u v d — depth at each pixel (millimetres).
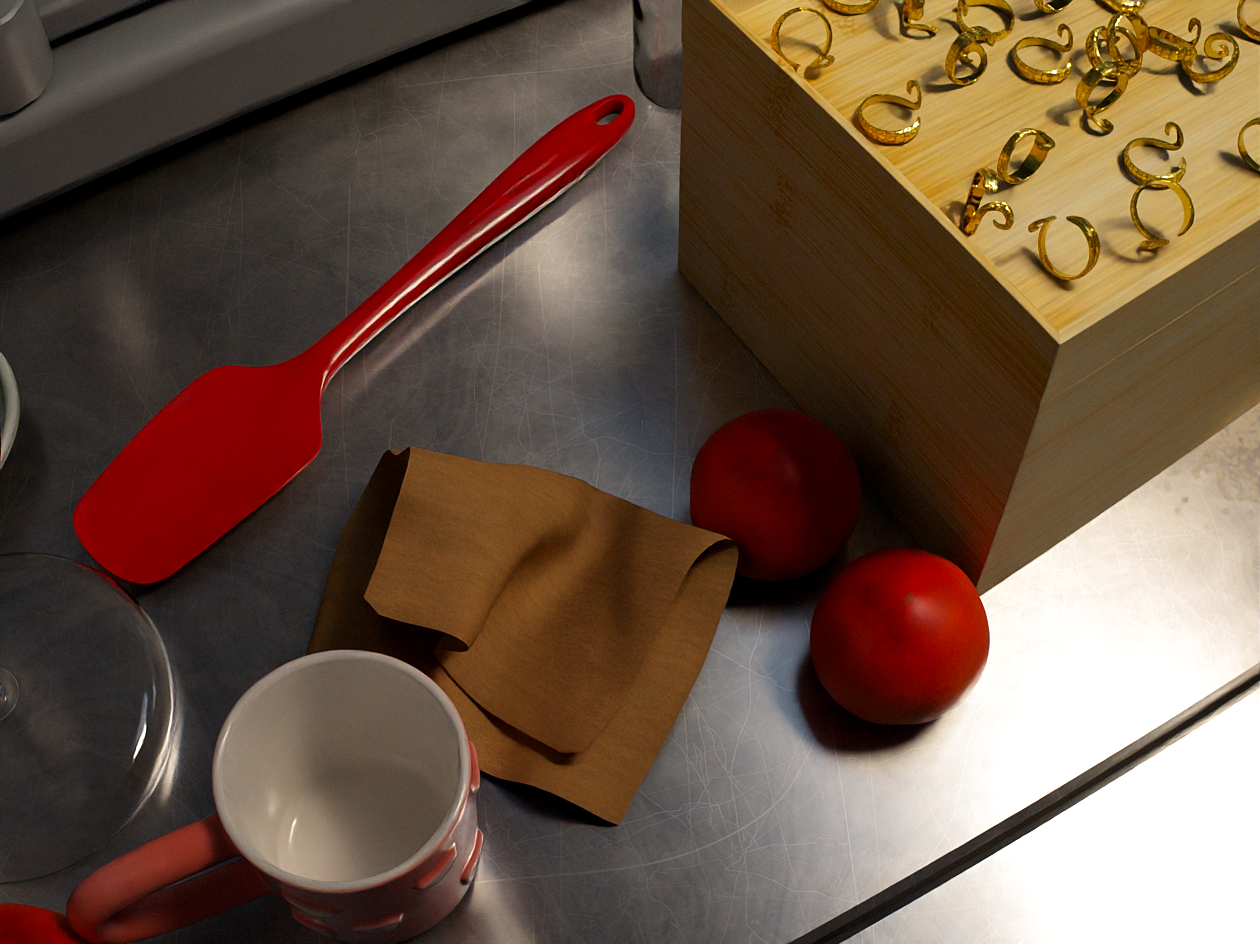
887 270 500
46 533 584
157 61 620
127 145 641
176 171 672
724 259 598
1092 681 549
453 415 607
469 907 513
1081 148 504
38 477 596
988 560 541
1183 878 512
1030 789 530
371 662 478
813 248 534
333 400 611
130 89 621
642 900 513
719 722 544
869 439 570
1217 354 528
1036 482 511
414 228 653
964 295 467
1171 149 500
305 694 489
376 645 534
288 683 480
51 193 641
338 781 530
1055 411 473
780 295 573
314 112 687
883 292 509
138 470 589
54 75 612
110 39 622
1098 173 498
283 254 647
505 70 697
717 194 575
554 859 521
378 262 644
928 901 511
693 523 558
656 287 636
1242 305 507
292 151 676
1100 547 576
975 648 514
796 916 510
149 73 621
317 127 682
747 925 509
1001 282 448
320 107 688
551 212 656
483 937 508
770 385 612
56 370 621
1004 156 483
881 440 562
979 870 516
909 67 522
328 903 454
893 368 528
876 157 471
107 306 636
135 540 577
